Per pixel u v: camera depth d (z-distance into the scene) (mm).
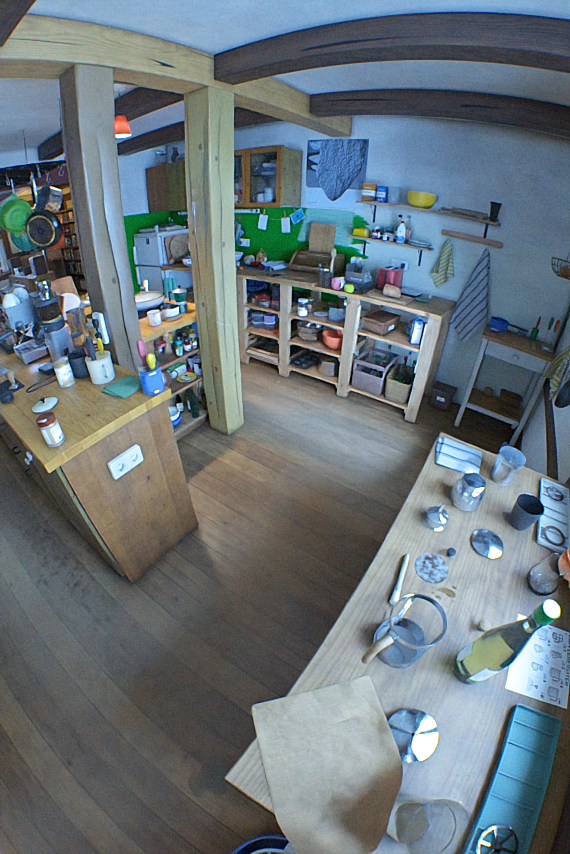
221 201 1576
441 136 1871
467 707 507
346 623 659
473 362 2772
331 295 3193
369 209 2517
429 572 755
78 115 798
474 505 891
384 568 767
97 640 1299
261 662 1314
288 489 2144
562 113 1024
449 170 2002
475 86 1123
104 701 1089
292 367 3198
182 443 2449
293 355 3414
